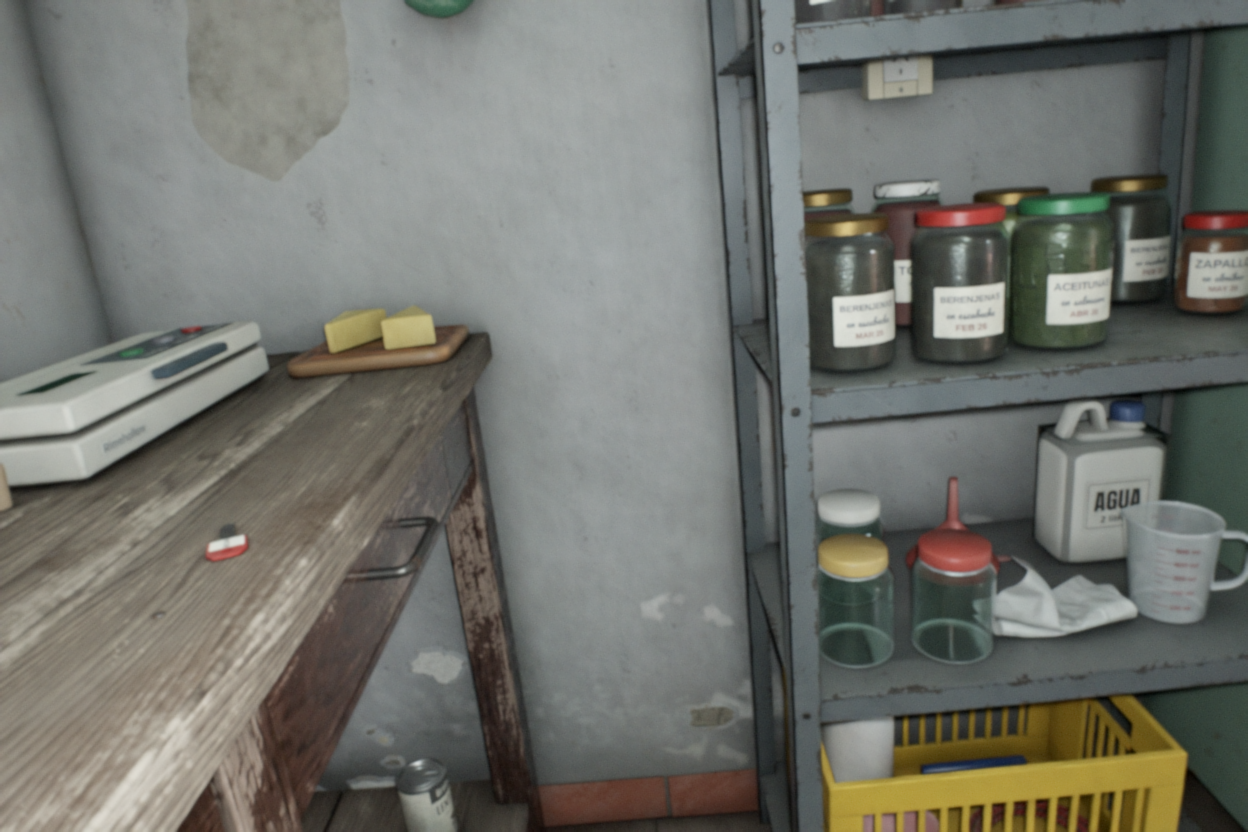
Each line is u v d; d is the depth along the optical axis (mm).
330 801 1302
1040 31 665
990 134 1044
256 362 942
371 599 659
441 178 1066
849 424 1158
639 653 1267
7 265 945
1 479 598
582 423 1160
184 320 1122
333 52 1021
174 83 1034
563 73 1028
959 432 1160
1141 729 980
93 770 302
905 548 1142
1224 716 1083
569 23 1011
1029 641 903
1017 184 1061
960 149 1049
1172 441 1148
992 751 1253
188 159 1061
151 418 727
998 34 666
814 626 821
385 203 1075
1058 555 1057
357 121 1046
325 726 546
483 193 1071
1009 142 1046
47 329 1002
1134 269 948
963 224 746
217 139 1052
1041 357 784
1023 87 1027
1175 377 748
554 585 1234
